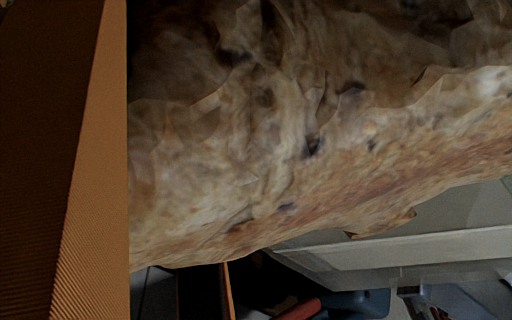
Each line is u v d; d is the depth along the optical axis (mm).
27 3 63
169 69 76
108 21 63
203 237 92
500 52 90
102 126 54
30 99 51
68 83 52
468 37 89
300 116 84
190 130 76
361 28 87
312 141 86
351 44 86
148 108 75
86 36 58
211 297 113
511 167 123
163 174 77
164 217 81
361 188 99
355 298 736
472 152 109
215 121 78
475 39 89
